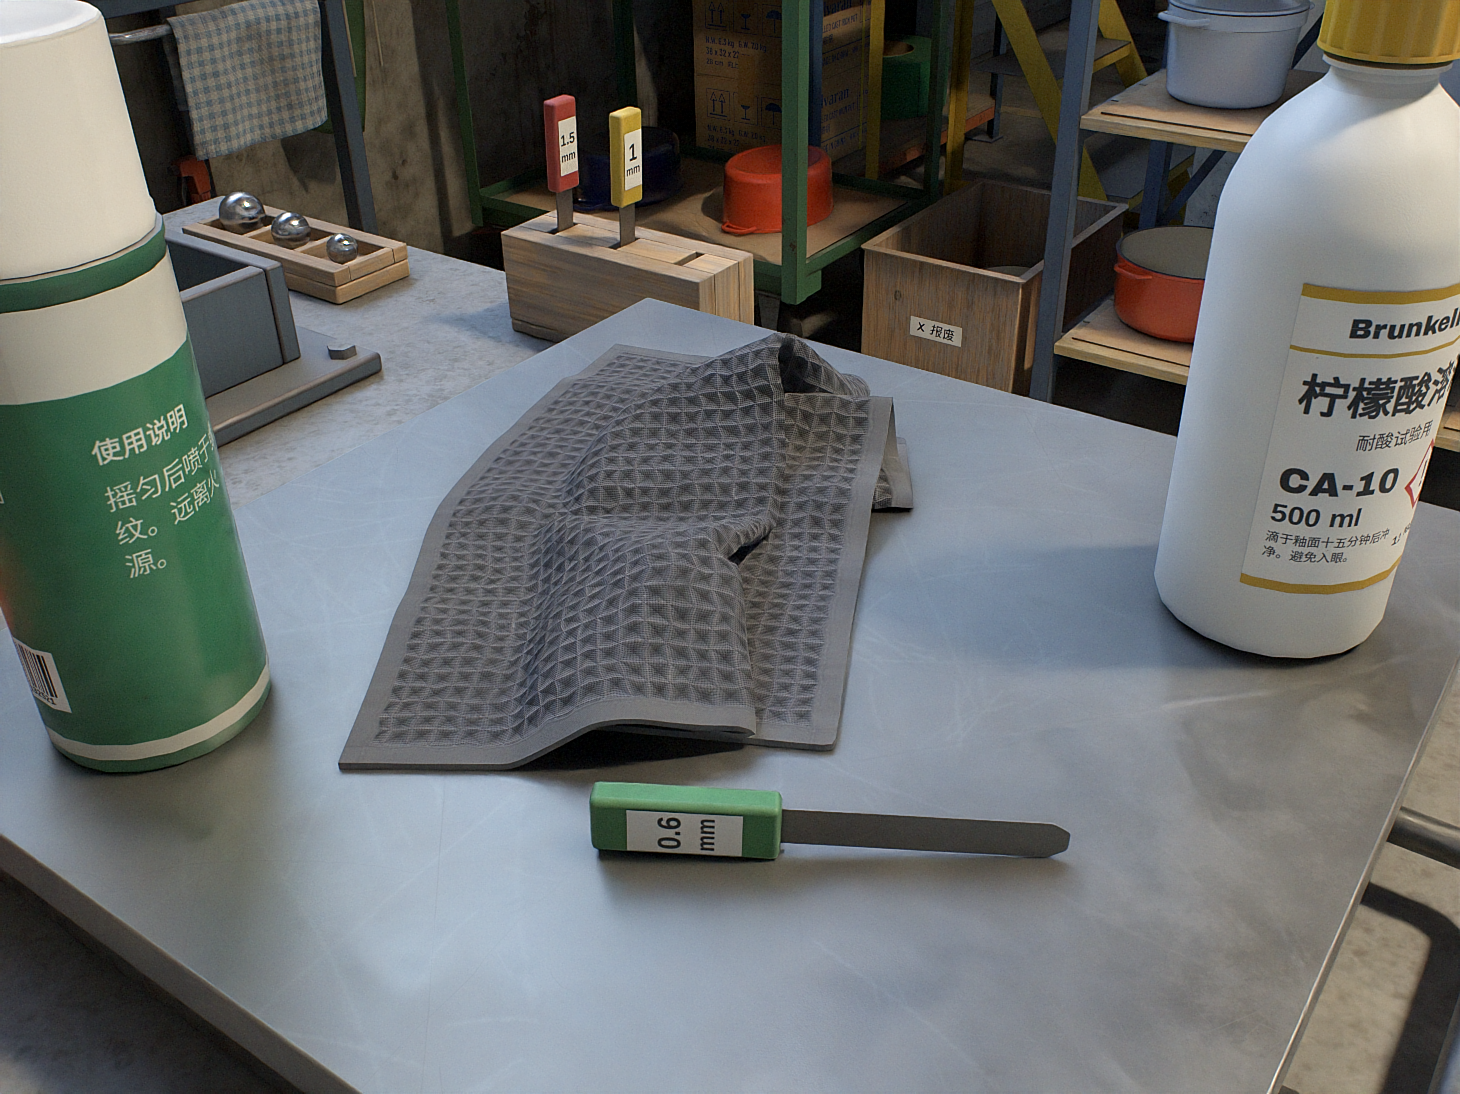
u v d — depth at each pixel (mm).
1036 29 5261
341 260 865
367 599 469
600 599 423
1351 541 404
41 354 327
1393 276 360
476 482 530
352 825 376
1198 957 333
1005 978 329
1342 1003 394
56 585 359
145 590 368
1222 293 393
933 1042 314
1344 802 378
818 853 365
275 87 2025
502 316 830
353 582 478
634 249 753
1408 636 442
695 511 496
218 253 738
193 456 368
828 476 506
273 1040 321
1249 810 376
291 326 742
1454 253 360
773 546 487
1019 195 2891
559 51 3312
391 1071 309
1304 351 376
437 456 555
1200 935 339
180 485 365
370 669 436
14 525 350
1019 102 4443
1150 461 542
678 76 3712
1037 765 393
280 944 341
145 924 347
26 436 336
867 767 393
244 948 340
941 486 528
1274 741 400
